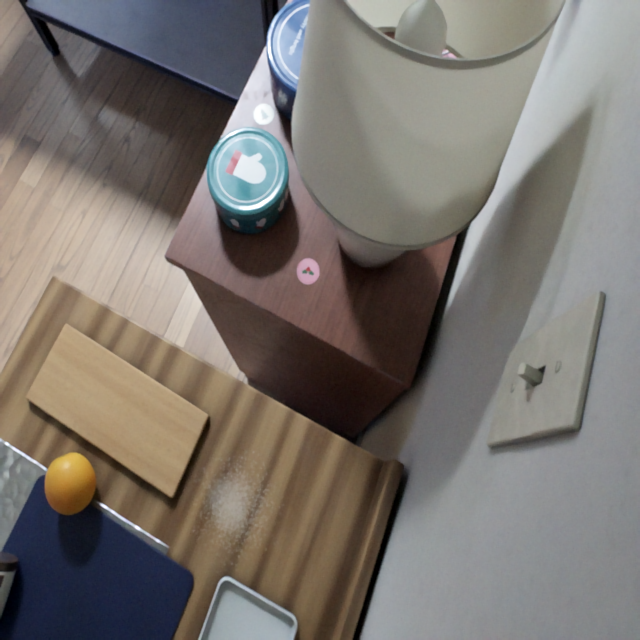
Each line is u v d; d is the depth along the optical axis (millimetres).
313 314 699
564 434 239
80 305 701
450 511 376
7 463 639
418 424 629
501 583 251
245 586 595
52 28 1928
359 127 380
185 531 618
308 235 733
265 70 817
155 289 1623
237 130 713
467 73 313
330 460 644
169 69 1605
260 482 636
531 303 353
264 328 842
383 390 799
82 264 1647
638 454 178
